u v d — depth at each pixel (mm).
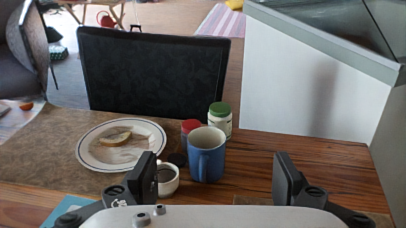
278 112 1164
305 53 953
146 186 160
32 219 580
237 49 3384
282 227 103
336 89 871
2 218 581
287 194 152
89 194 630
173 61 826
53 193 633
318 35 872
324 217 111
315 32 880
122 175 676
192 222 105
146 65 850
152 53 835
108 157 715
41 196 626
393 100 747
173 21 4228
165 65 836
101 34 846
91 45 857
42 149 747
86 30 850
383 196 633
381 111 754
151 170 172
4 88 1820
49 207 603
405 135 868
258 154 740
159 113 893
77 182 657
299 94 1026
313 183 662
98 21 3919
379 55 716
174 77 840
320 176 680
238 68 2971
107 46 852
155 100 880
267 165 708
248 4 1161
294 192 150
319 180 669
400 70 682
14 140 776
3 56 1924
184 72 826
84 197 625
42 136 790
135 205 132
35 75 1859
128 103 903
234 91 2589
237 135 803
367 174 686
